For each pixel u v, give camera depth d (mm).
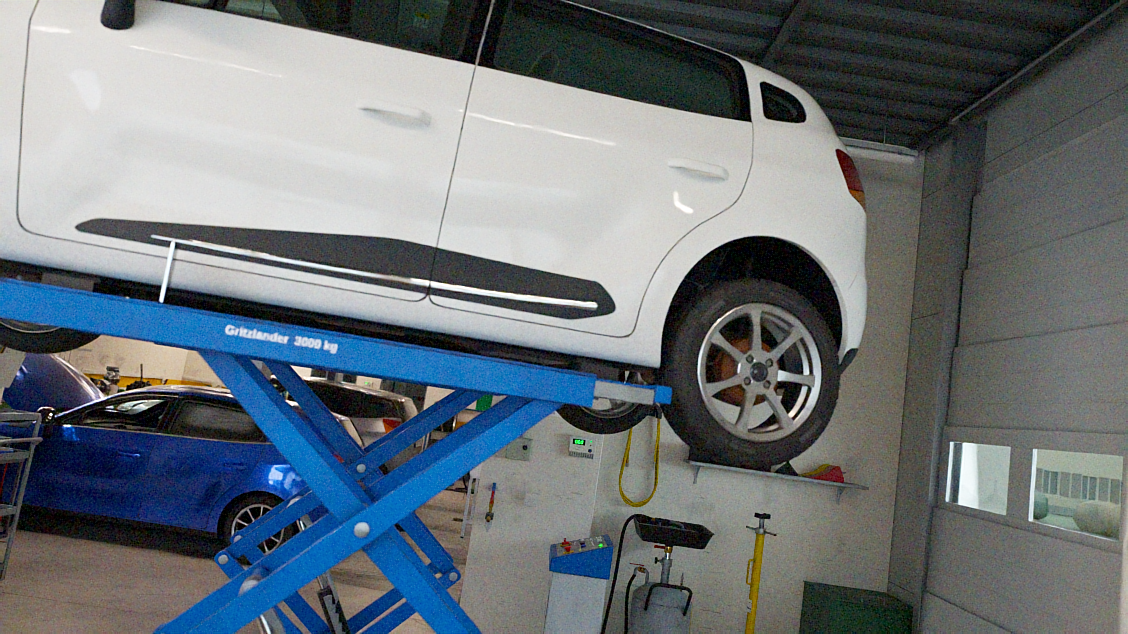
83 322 1737
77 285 1907
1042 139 4080
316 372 19331
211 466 6490
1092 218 3551
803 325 2402
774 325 2458
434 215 2139
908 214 5404
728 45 4413
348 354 1893
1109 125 3561
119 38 1927
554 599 4007
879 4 3863
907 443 5087
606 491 5083
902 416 5216
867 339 5277
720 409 5180
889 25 3960
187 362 15713
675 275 2277
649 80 2994
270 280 2012
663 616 4430
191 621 2138
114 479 6454
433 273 2133
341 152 2052
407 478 2337
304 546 2238
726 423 2301
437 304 2185
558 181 2216
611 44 2728
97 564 5798
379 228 2107
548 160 2213
